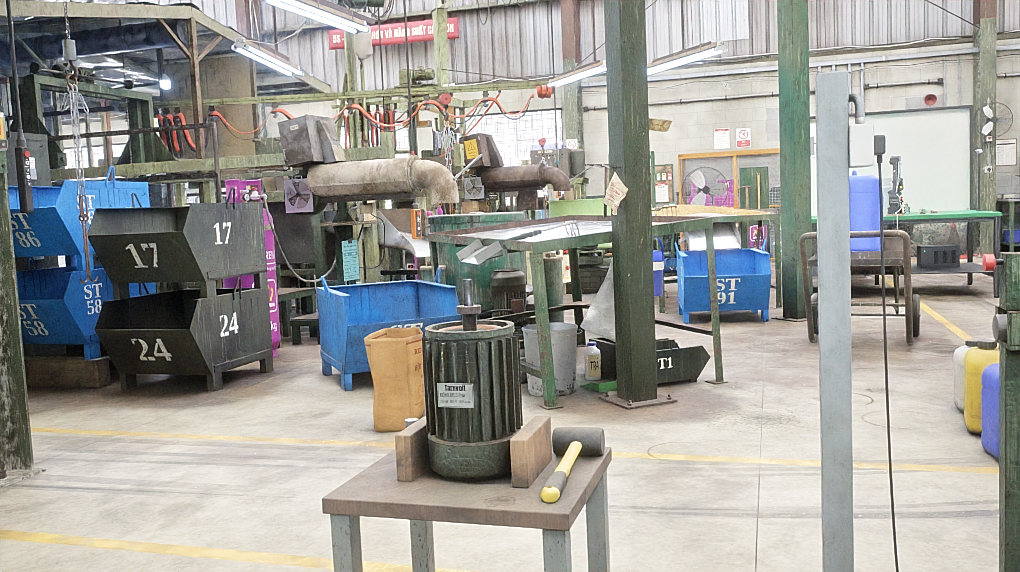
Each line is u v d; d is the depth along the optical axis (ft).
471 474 5.168
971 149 28.746
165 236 16.046
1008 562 4.540
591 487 5.201
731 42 44.287
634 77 13.635
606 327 15.200
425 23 48.377
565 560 4.685
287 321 23.812
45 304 17.131
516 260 20.648
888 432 5.793
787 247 22.701
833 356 5.760
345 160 21.096
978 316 21.880
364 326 15.636
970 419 11.399
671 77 44.729
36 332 17.711
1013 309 4.421
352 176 20.357
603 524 5.766
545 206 36.170
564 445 5.625
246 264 17.779
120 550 8.723
